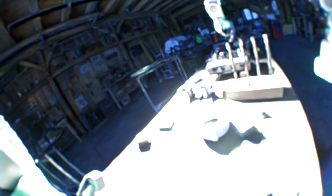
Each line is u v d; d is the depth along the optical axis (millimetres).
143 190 233
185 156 289
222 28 480
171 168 271
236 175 172
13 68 1377
